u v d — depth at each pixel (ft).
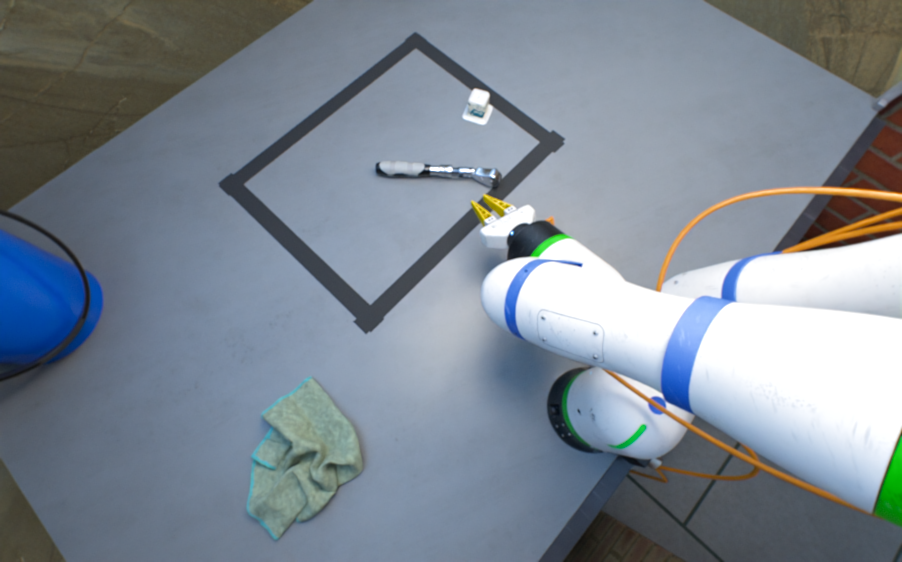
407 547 2.184
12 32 2.297
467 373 2.481
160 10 2.747
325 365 2.502
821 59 3.210
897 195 1.176
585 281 1.314
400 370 2.489
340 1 3.516
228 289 2.667
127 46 2.746
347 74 3.251
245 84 3.225
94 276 2.694
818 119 3.077
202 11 2.940
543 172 2.942
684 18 3.424
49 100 2.629
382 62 3.288
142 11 2.677
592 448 2.193
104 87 2.806
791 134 3.035
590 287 1.284
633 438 1.602
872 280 1.148
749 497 4.707
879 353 0.730
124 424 2.398
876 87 3.095
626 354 1.144
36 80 2.514
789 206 2.838
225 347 2.543
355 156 2.997
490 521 2.221
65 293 2.358
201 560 2.171
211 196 2.895
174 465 2.324
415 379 2.471
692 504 4.687
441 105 3.144
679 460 4.839
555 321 1.324
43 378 2.488
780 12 3.184
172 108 3.152
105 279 2.696
